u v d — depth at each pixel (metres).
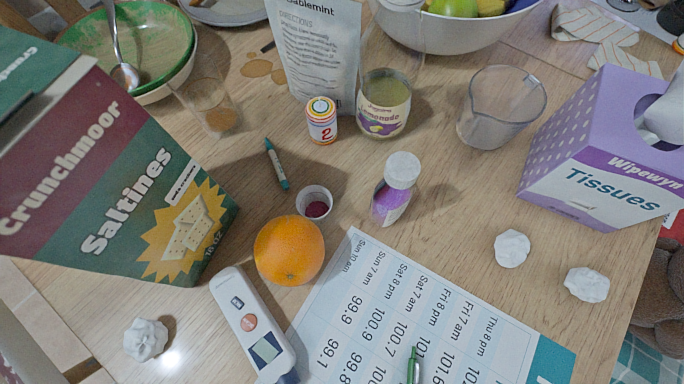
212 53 0.481
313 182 0.386
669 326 0.401
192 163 0.257
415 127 0.421
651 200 0.283
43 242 0.164
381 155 0.403
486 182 0.386
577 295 0.312
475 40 0.396
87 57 0.157
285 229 0.284
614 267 0.342
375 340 0.311
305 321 0.318
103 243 0.200
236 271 0.317
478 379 0.297
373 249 0.350
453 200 0.376
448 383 0.295
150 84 0.379
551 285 0.334
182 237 0.278
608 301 0.327
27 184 0.147
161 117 0.429
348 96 0.395
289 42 0.340
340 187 0.383
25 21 0.480
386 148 0.407
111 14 0.437
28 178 0.146
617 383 0.479
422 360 0.303
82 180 0.171
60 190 0.162
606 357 0.305
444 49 0.415
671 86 0.266
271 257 0.275
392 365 0.302
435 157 0.401
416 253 0.349
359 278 0.337
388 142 0.411
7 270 1.074
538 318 0.320
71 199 0.169
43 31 1.561
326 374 0.298
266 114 0.431
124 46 0.459
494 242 0.354
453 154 0.403
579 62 0.472
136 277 0.241
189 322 0.318
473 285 0.334
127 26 0.463
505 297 0.329
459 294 0.329
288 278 0.286
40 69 0.153
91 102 0.162
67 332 0.991
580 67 0.468
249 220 0.365
